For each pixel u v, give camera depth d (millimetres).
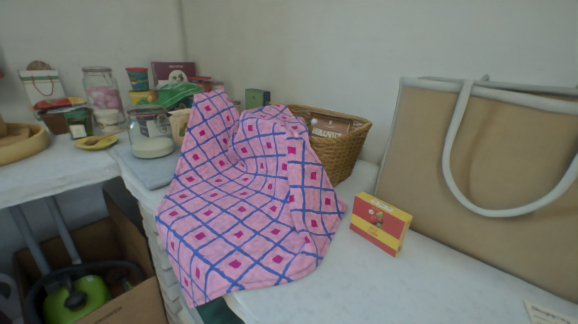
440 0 536
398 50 619
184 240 423
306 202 454
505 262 377
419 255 417
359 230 454
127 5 1091
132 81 978
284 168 523
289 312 317
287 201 497
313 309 322
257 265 378
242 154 621
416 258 411
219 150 663
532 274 360
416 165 424
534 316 325
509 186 348
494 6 482
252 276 360
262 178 588
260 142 569
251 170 633
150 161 663
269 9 863
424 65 590
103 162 684
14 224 1042
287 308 322
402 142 432
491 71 511
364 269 386
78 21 994
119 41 1110
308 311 319
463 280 375
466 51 529
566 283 338
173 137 777
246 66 1028
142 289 889
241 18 970
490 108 342
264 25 899
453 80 511
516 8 463
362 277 372
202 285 377
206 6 1100
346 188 611
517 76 487
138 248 948
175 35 1269
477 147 363
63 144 789
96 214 1259
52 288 977
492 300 346
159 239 719
